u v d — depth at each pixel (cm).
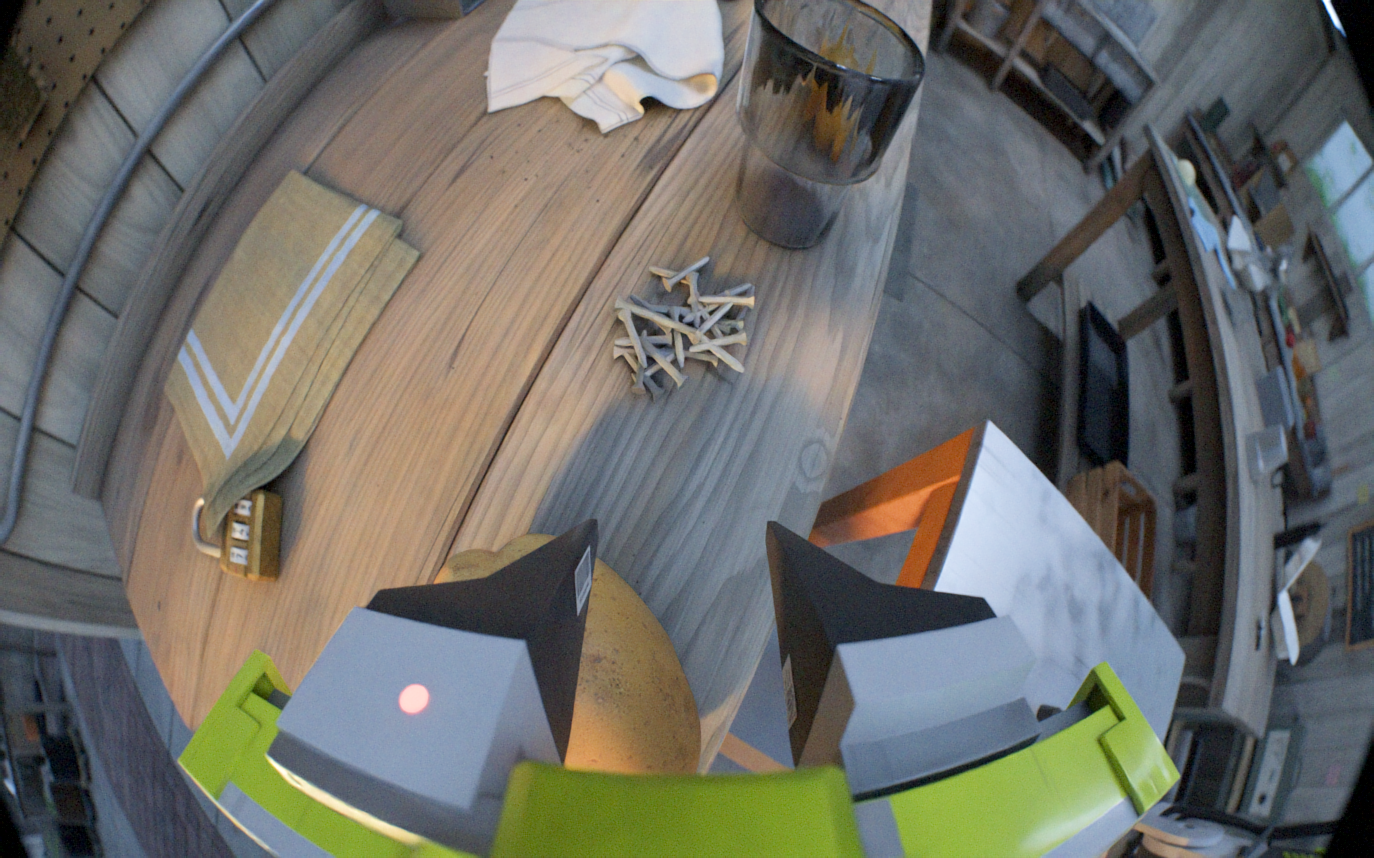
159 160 16.0
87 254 10.3
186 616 15.3
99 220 10.6
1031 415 120.4
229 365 19.9
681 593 18.9
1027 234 144.8
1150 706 18.6
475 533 19.0
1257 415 32.4
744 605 18.8
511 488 19.7
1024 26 132.5
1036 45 164.4
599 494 19.8
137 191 14.7
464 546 18.8
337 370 20.4
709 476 20.3
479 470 19.8
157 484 17.3
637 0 29.5
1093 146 167.5
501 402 20.7
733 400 21.4
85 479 13.4
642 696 11.8
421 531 18.8
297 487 18.8
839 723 5.7
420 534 18.8
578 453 20.3
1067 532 22.8
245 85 22.2
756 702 67.0
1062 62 159.4
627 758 10.8
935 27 195.9
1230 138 79.2
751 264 23.6
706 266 23.4
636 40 26.4
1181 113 107.2
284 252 22.4
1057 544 22.6
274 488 18.6
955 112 164.5
